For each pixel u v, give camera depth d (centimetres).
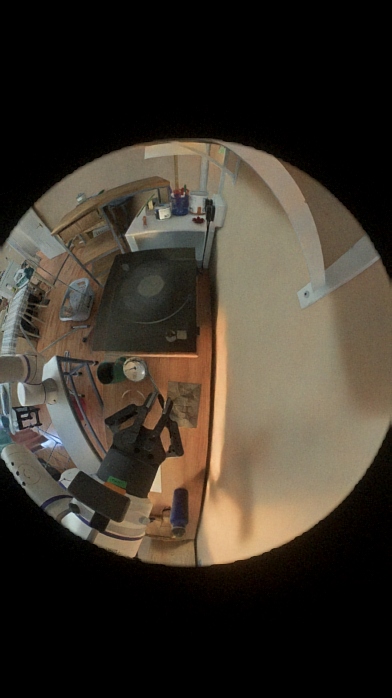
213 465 37.7
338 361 5.5
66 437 57.0
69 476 32.6
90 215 47.1
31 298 113.3
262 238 13.4
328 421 5.4
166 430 45.5
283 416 11.2
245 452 18.0
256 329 19.2
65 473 34.3
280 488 7.2
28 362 36.9
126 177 57.2
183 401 47.3
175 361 49.4
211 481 36.1
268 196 7.7
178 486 41.1
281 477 8.0
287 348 11.9
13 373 24.8
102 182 50.5
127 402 46.9
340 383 5.1
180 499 33.2
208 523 24.0
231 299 31.3
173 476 42.1
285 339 12.2
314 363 8.0
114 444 14.1
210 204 28.3
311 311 8.1
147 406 20.7
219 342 44.9
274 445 11.4
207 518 27.4
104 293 134.0
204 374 48.8
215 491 28.6
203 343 50.4
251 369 20.6
